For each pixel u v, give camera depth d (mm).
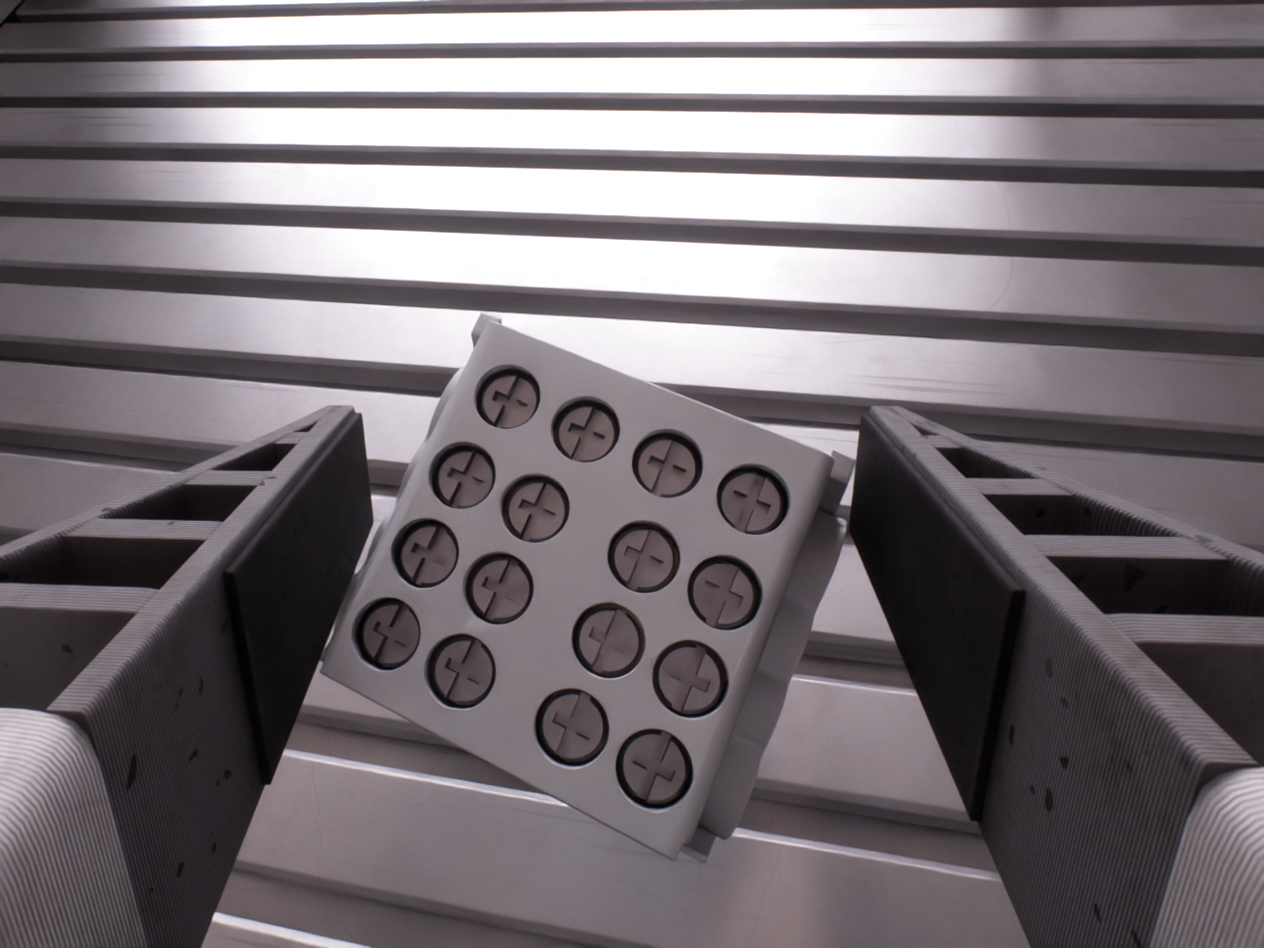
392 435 239
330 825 181
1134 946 56
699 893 165
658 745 96
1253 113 280
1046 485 88
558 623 98
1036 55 311
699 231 278
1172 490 202
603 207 284
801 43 325
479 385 109
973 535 80
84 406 260
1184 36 300
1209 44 297
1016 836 72
